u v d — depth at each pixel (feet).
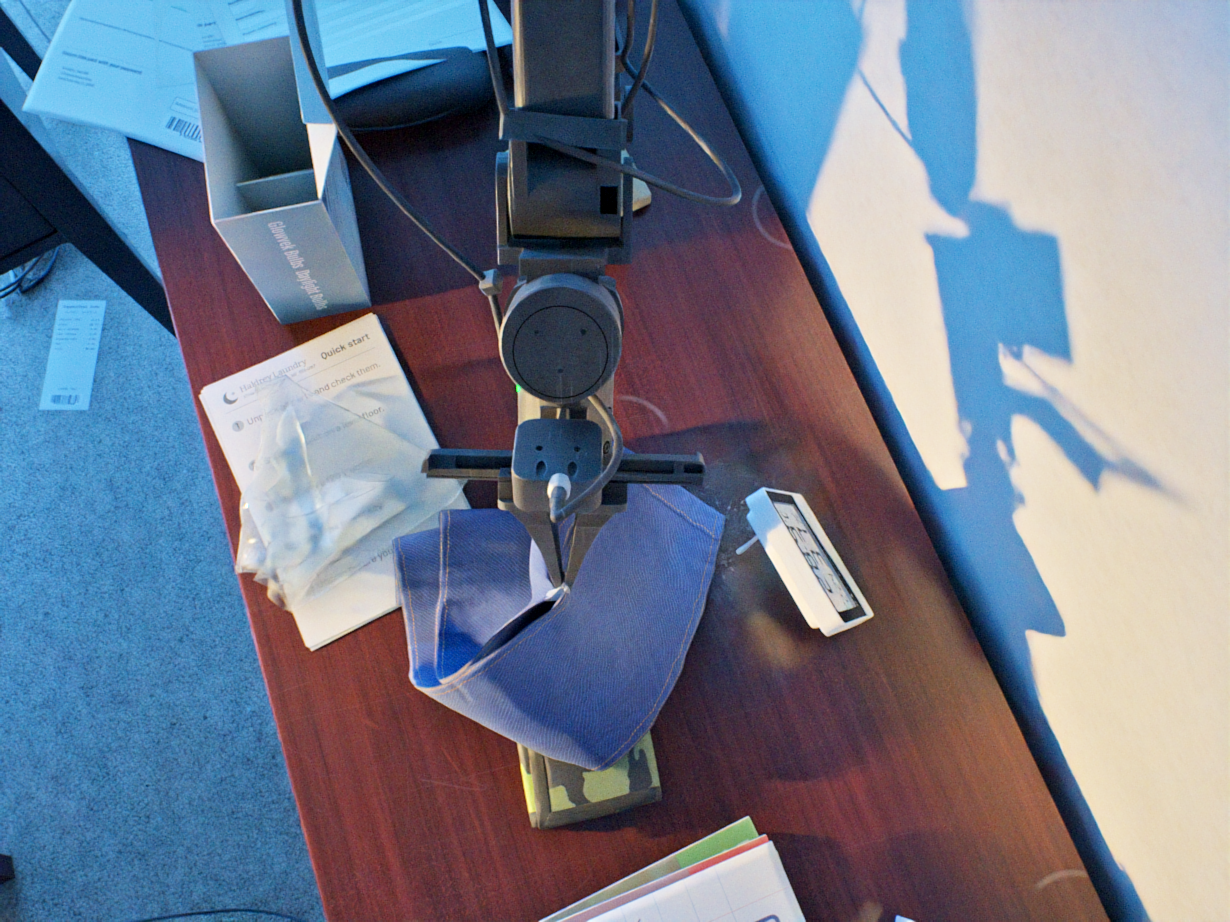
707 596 2.431
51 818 4.984
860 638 2.404
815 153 2.569
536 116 1.745
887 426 2.705
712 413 2.575
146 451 5.570
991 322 2.020
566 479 1.738
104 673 5.201
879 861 2.253
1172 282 1.493
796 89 2.552
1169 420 1.601
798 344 2.637
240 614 5.301
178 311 2.647
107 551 5.396
